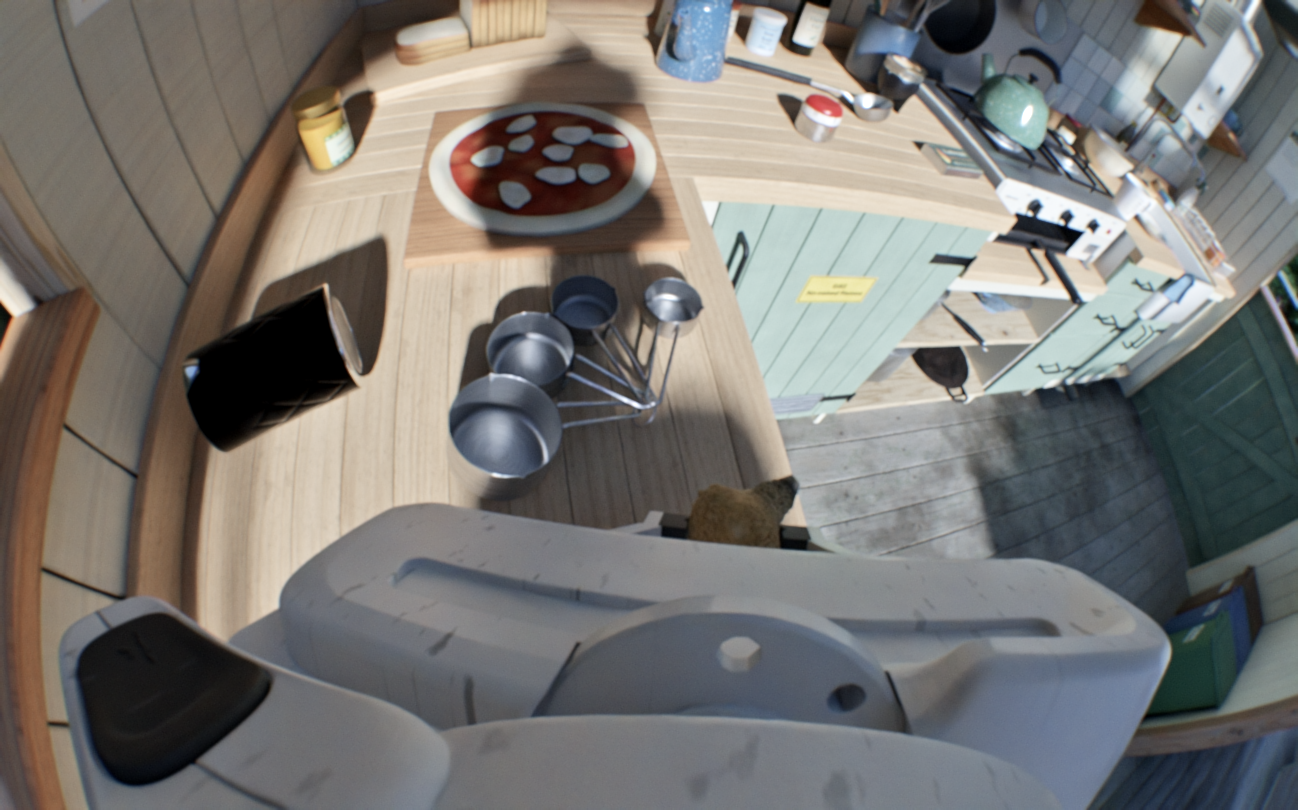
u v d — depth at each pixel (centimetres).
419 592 9.3
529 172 50.8
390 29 71.4
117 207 20.9
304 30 47.7
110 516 20.9
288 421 33.3
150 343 27.5
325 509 33.4
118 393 23.2
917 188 68.1
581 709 7.3
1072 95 103.9
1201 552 144.8
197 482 31.4
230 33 30.2
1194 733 79.6
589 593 9.9
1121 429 184.5
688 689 7.0
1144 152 122.9
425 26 61.5
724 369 45.4
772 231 71.9
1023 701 5.4
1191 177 130.1
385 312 42.3
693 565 11.5
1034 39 88.3
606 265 48.8
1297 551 84.2
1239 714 64.4
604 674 7.1
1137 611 7.0
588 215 48.1
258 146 43.0
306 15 46.8
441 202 47.5
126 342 24.2
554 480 38.1
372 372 39.4
